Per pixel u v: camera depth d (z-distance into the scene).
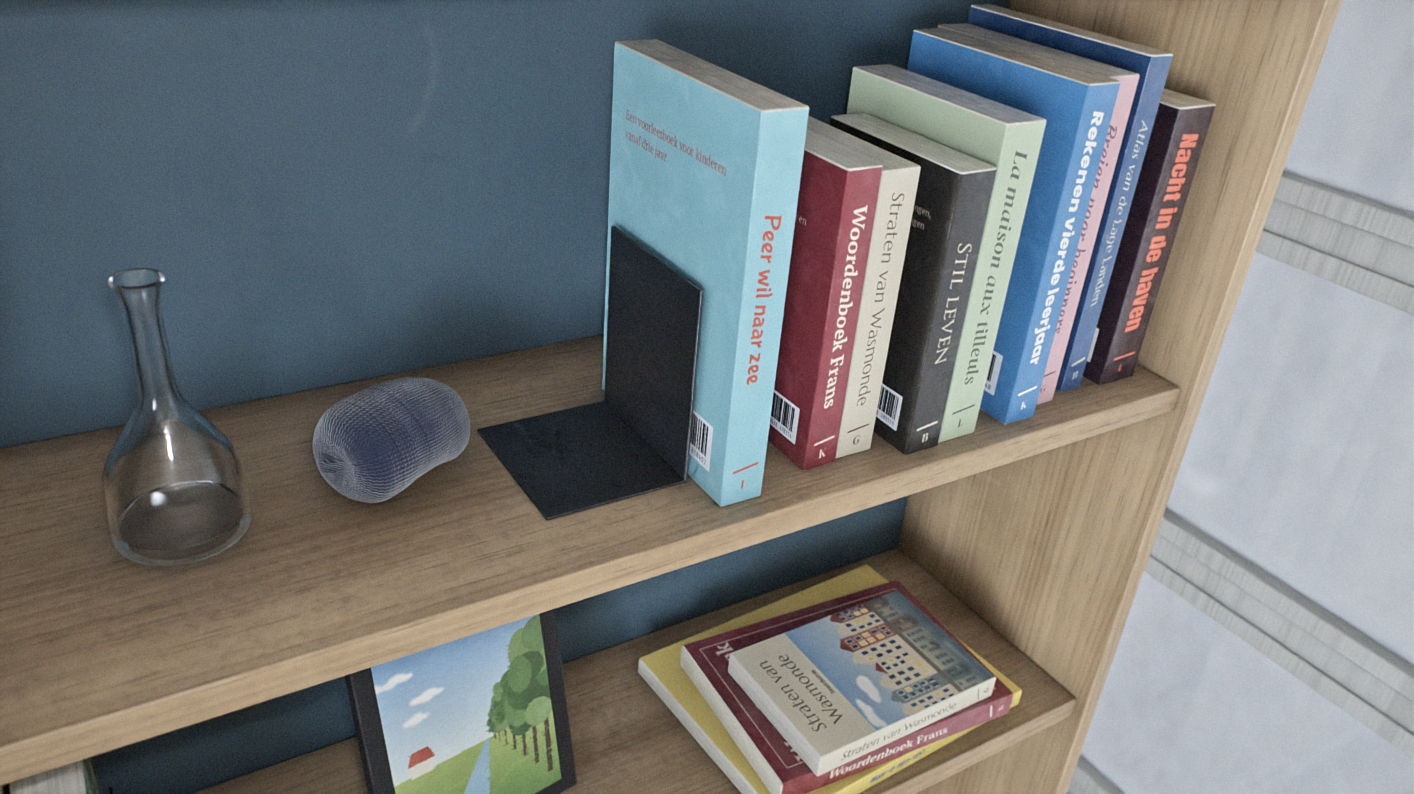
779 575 1.104
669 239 0.641
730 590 1.073
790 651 0.936
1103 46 0.728
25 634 0.516
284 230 0.680
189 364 0.686
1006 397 0.762
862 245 0.630
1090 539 0.954
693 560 0.635
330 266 0.706
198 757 0.827
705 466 0.658
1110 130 0.701
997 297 0.701
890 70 0.735
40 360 0.639
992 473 1.043
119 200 0.622
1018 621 1.052
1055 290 0.728
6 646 0.508
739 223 0.573
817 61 0.837
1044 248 0.707
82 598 0.541
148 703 0.486
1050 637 1.020
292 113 0.650
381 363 0.757
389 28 0.658
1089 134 0.673
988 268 0.683
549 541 0.611
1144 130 0.728
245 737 0.842
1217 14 0.761
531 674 0.814
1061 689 1.014
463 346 0.786
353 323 0.733
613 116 0.671
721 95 0.564
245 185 0.655
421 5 0.661
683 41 0.767
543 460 0.680
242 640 0.524
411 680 0.746
